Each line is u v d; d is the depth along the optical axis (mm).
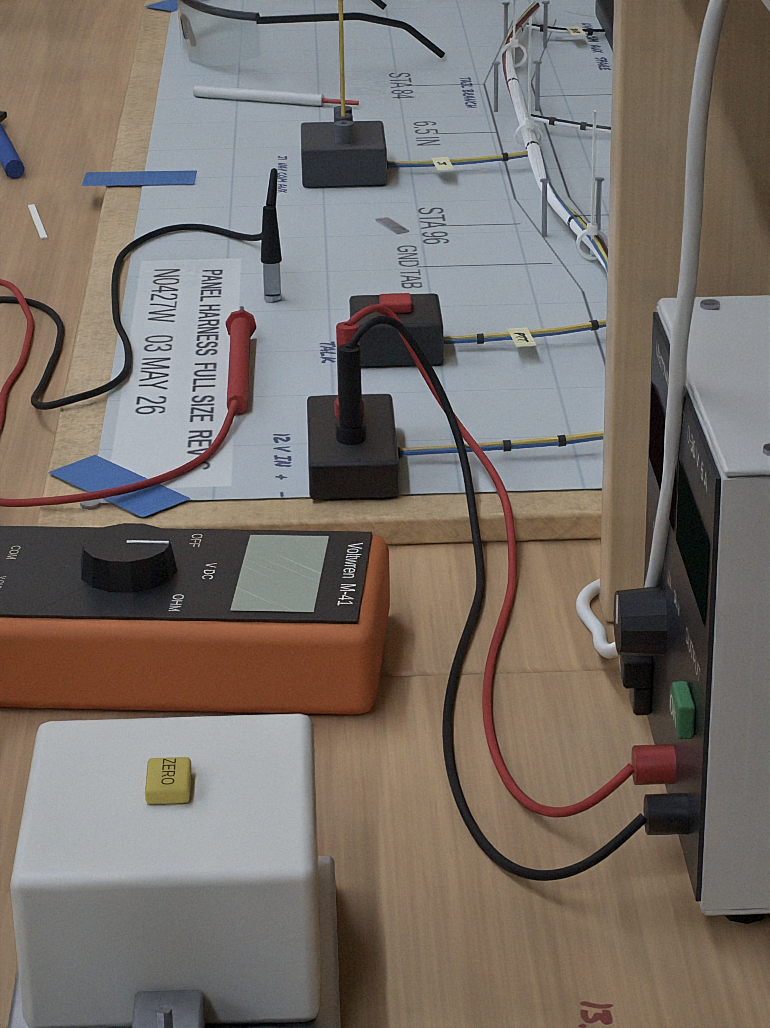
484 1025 686
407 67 1530
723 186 826
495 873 753
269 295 1163
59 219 1317
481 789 797
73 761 696
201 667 831
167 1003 650
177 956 655
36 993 658
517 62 1536
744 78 811
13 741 828
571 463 993
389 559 946
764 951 715
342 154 1308
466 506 960
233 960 656
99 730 711
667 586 757
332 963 693
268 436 1022
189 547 878
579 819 780
